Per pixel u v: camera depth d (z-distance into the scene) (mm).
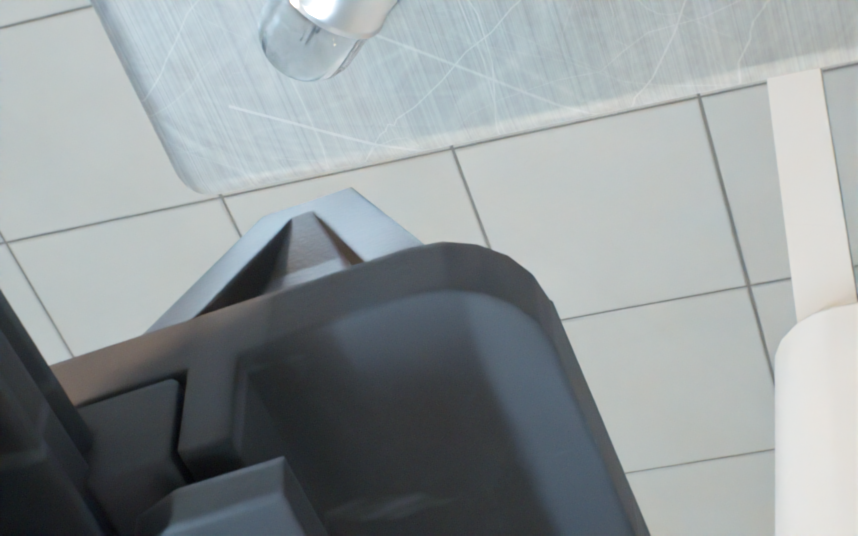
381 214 174
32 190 1558
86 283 1623
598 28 266
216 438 101
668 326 1609
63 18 1440
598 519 115
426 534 116
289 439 111
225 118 282
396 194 1533
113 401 108
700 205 1518
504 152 1496
